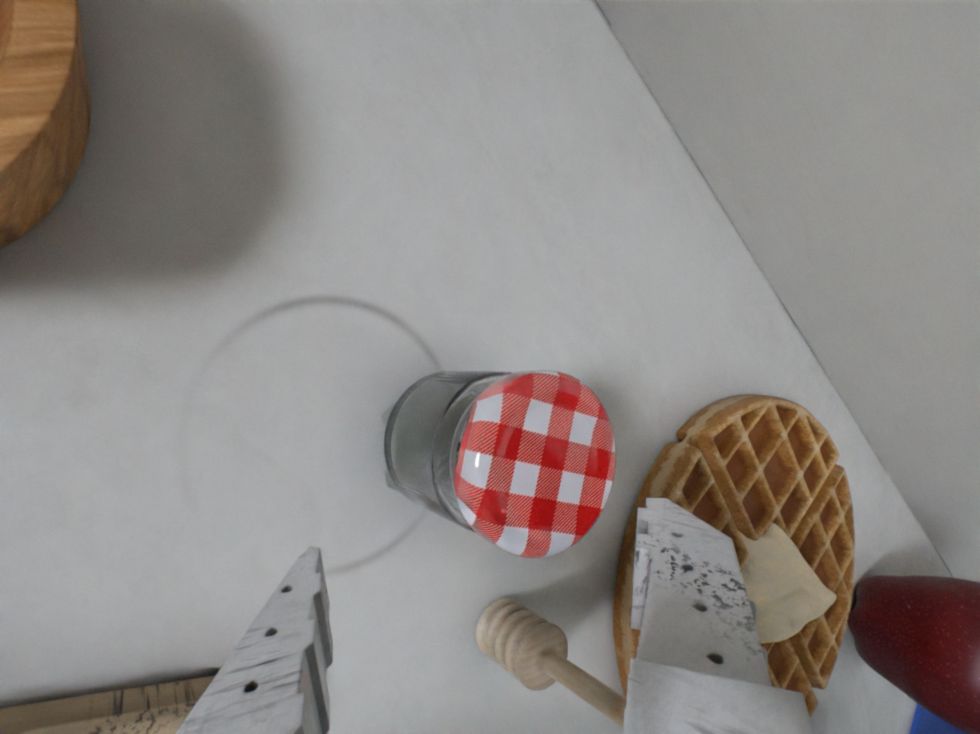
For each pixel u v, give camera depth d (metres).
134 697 0.126
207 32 0.139
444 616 0.180
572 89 0.207
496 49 0.188
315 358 0.156
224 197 0.142
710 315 0.256
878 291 0.328
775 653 0.268
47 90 0.090
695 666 0.070
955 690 0.275
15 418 0.120
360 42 0.162
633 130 0.226
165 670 0.137
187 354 0.138
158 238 0.134
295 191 0.152
